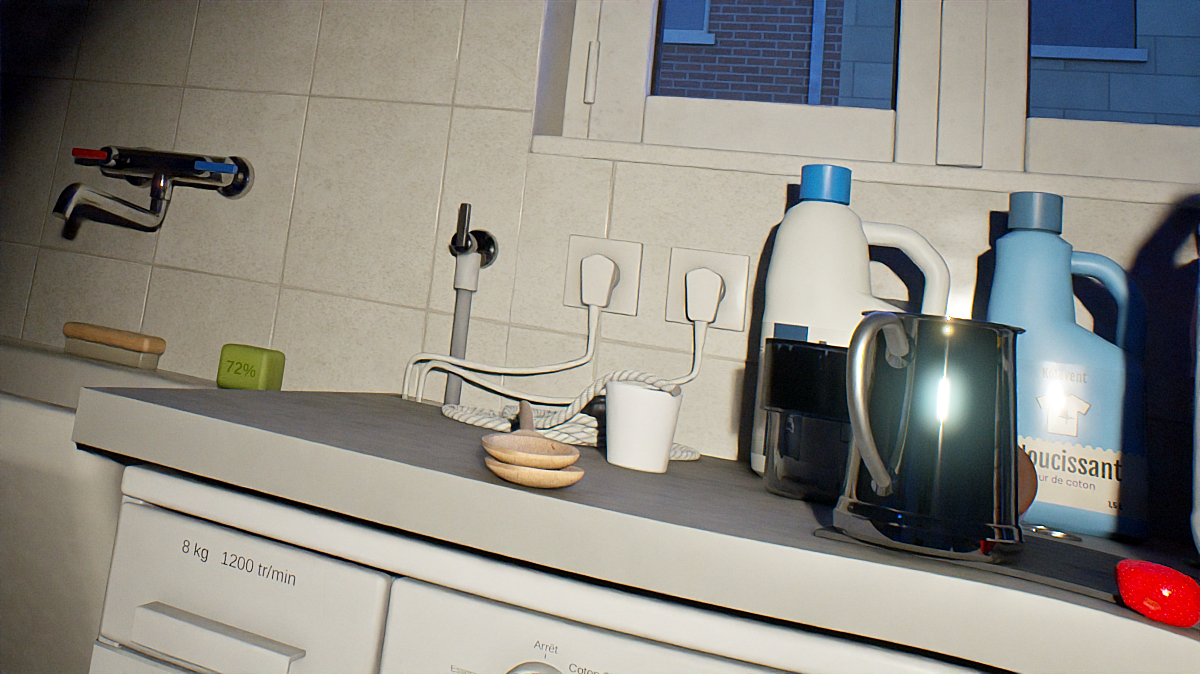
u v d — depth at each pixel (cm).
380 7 151.8
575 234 132.3
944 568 59.1
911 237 102.4
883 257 116.9
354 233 145.2
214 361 149.9
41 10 180.1
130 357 147.6
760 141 136.2
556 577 70.5
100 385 144.6
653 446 91.7
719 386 121.2
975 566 60.3
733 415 119.8
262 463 76.1
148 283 157.9
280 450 75.7
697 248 125.8
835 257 102.4
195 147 159.9
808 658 62.3
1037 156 121.8
